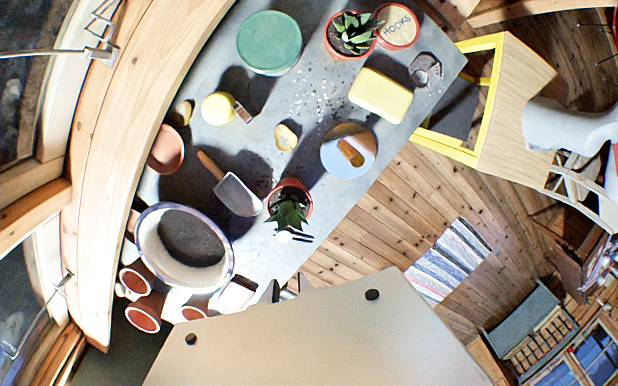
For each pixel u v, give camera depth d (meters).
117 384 0.496
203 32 0.221
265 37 0.263
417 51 0.333
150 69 0.229
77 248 0.336
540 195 1.408
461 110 0.894
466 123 0.920
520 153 0.524
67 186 0.268
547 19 0.799
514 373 1.646
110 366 0.530
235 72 0.338
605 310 1.006
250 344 0.081
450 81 0.354
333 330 0.079
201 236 0.442
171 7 0.198
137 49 0.215
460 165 1.271
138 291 0.437
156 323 0.455
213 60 0.326
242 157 0.399
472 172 1.294
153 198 0.419
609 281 0.990
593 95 1.007
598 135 0.248
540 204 1.446
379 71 0.348
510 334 1.832
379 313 0.080
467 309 1.905
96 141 0.258
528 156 0.529
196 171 0.403
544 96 0.439
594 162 0.823
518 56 0.405
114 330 0.651
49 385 0.247
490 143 0.511
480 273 1.694
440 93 0.364
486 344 2.066
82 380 0.407
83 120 0.241
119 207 0.304
